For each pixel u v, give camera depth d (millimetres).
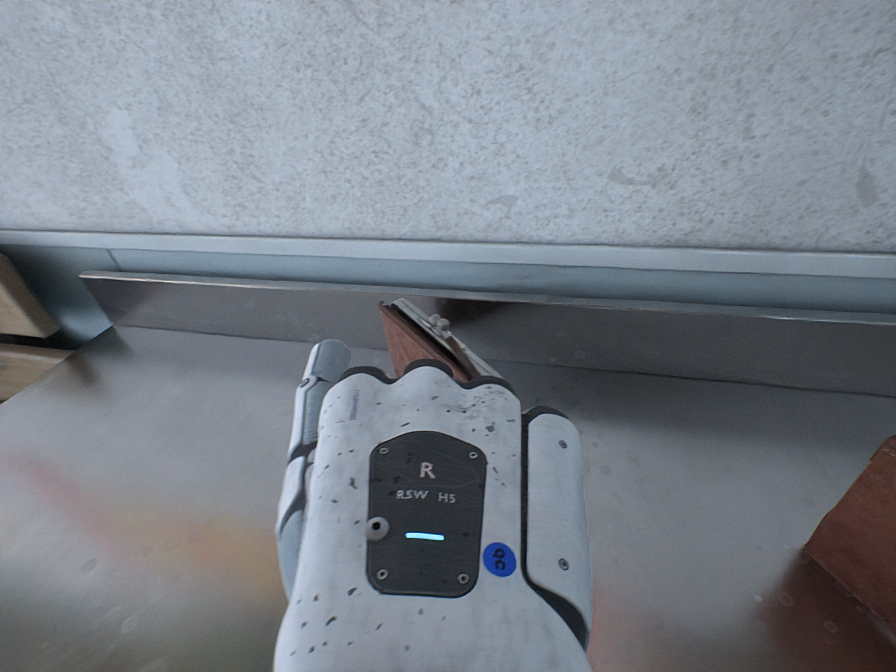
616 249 303
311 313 387
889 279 275
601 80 251
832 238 271
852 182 251
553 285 335
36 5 304
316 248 365
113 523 279
